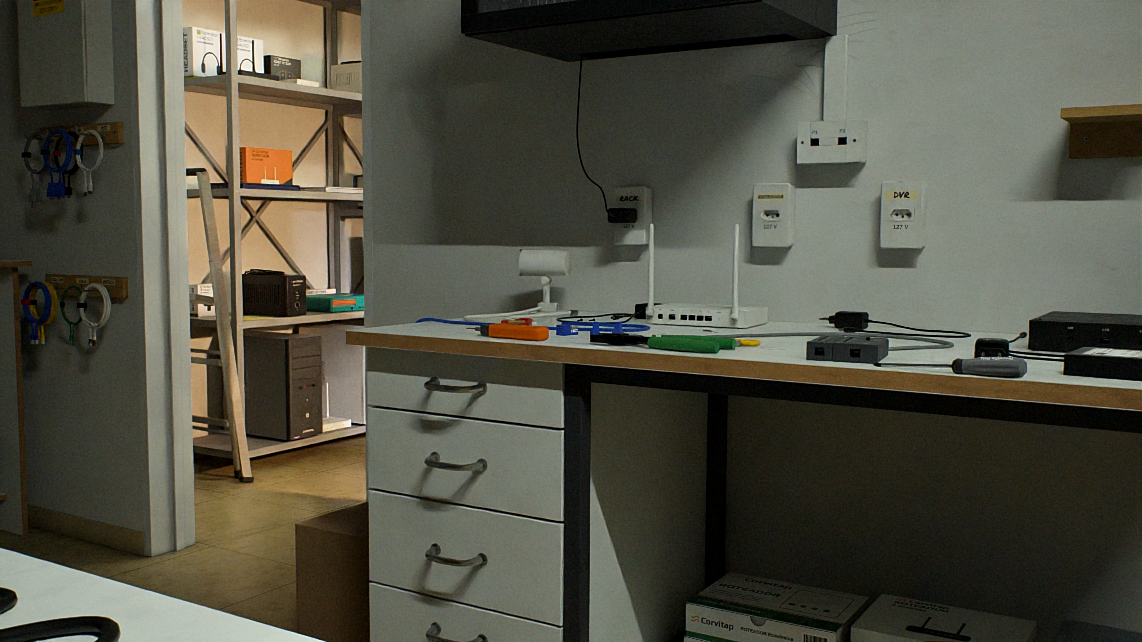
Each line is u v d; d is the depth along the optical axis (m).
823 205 1.974
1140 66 1.685
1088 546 1.773
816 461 2.015
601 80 2.206
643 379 1.551
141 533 3.120
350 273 5.135
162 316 3.106
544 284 2.193
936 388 1.300
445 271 2.459
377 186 2.552
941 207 1.862
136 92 3.007
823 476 2.010
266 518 3.537
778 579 2.072
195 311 4.264
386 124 2.524
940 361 1.421
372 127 2.548
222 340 3.863
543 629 1.672
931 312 1.883
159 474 3.125
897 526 1.941
